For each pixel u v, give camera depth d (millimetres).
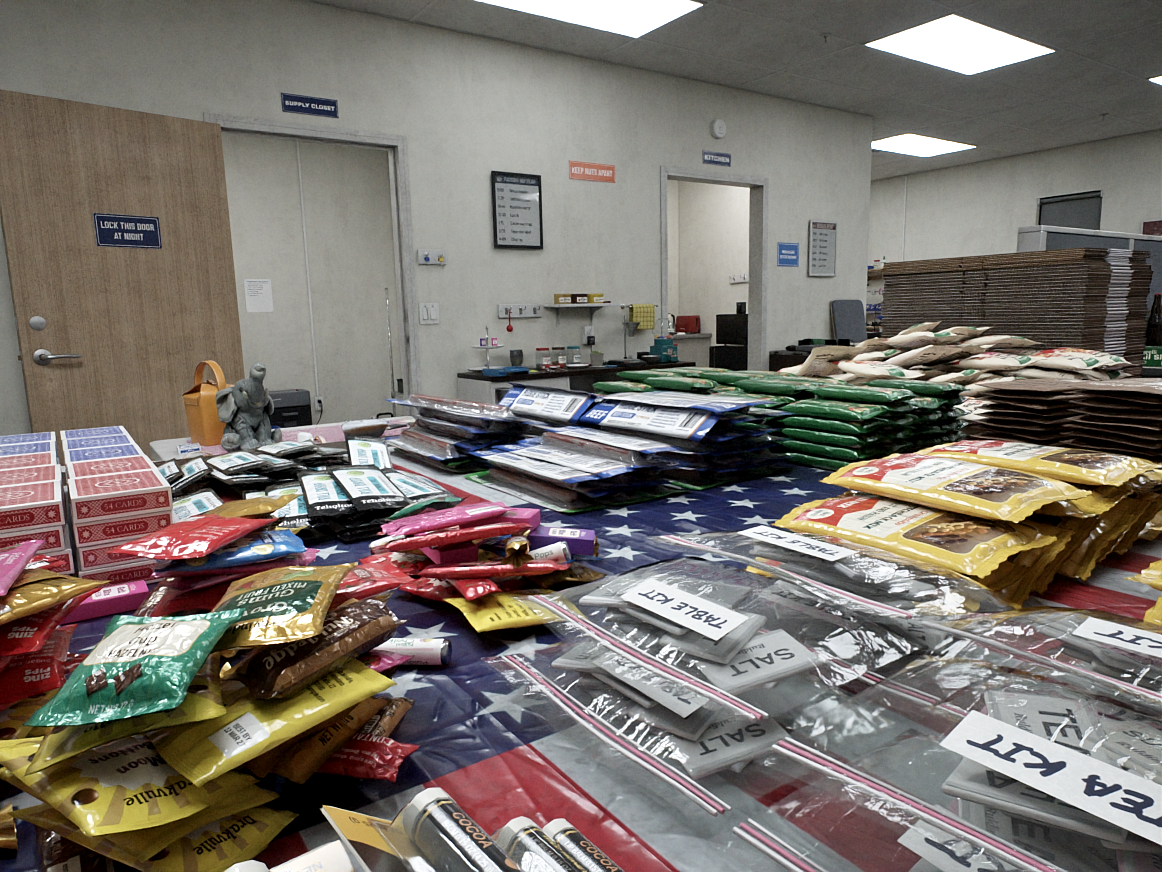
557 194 4778
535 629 501
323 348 6859
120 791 255
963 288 1755
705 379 1196
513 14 4069
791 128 5879
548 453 920
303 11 3825
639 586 408
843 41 4601
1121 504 634
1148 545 642
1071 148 7768
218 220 3646
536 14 4049
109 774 263
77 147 3211
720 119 5419
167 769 273
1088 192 7745
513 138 4561
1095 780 233
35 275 3148
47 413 3223
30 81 3253
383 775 316
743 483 912
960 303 1759
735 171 5604
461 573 517
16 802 331
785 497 838
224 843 281
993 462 648
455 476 992
